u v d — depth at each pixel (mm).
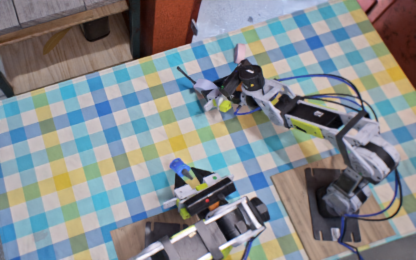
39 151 1440
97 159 1428
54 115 1487
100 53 2058
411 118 1472
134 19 1738
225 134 1456
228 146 1440
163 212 1348
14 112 1492
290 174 1388
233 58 1562
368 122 1000
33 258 1318
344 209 1221
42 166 1421
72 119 1481
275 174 1389
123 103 1501
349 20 1614
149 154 1432
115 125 1471
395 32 2052
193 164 1419
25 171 1416
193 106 1494
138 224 1334
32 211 1368
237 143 1444
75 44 2077
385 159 991
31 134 1462
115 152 1436
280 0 2501
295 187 1373
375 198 1361
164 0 1524
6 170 1418
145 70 1548
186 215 1093
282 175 1387
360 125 1030
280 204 1370
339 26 1605
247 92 1221
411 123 1466
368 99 1498
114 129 1466
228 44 1583
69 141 1452
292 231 1340
